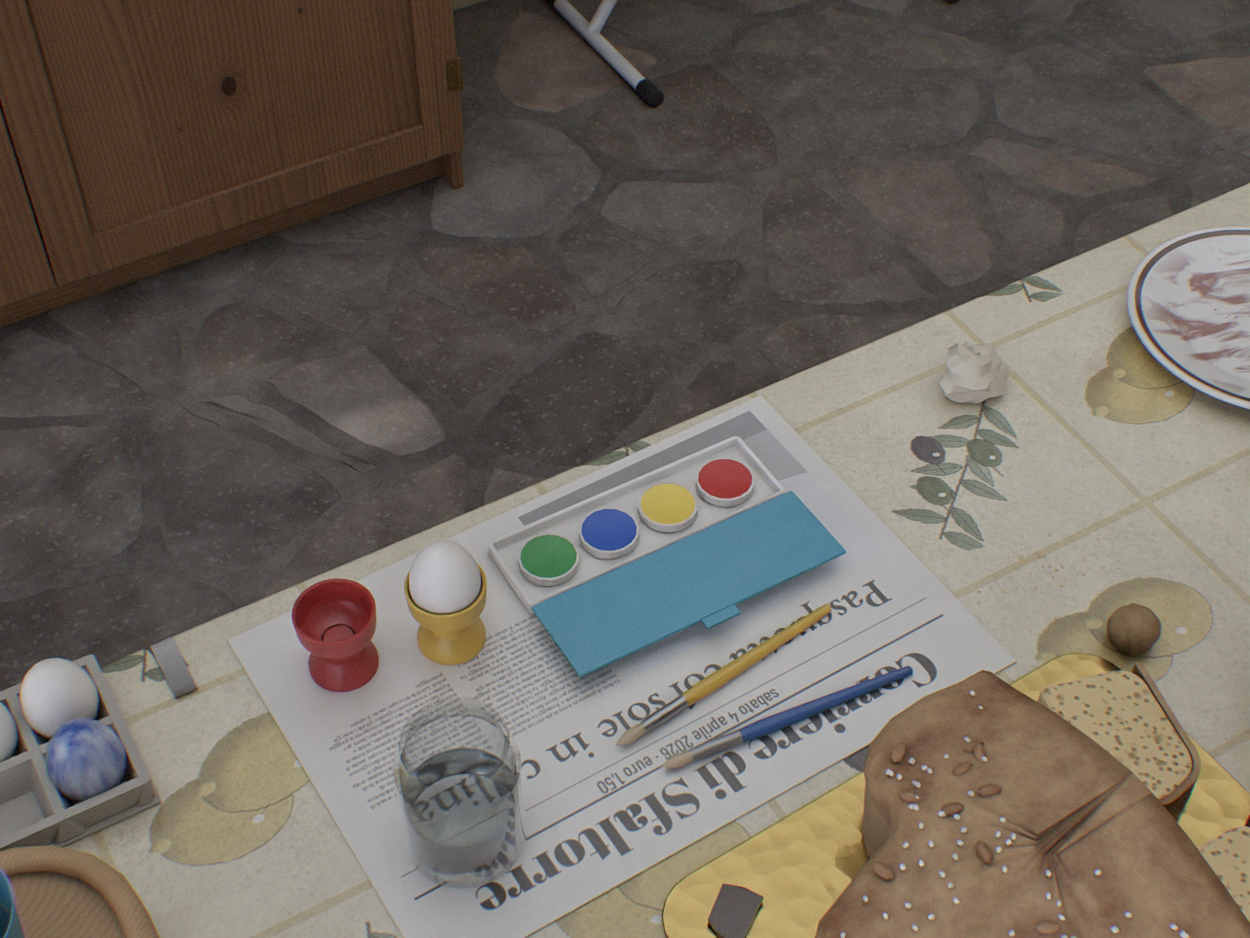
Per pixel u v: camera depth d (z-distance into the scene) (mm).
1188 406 1221
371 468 2213
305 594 1038
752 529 1122
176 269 2468
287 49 2268
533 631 1085
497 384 2318
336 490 2189
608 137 2678
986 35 2867
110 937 914
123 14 2117
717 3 2931
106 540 2131
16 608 2060
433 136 2476
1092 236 2524
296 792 1008
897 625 1089
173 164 2292
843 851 980
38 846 937
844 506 1155
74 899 929
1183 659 1074
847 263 2482
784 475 1174
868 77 2789
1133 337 1269
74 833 981
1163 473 1178
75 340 2372
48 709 993
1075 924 860
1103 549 1133
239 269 2469
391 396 2299
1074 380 1238
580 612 1076
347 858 979
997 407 1220
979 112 2727
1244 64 2814
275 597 1104
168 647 1076
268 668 1065
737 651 1075
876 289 2445
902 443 1196
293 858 979
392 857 978
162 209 2329
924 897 875
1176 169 2632
